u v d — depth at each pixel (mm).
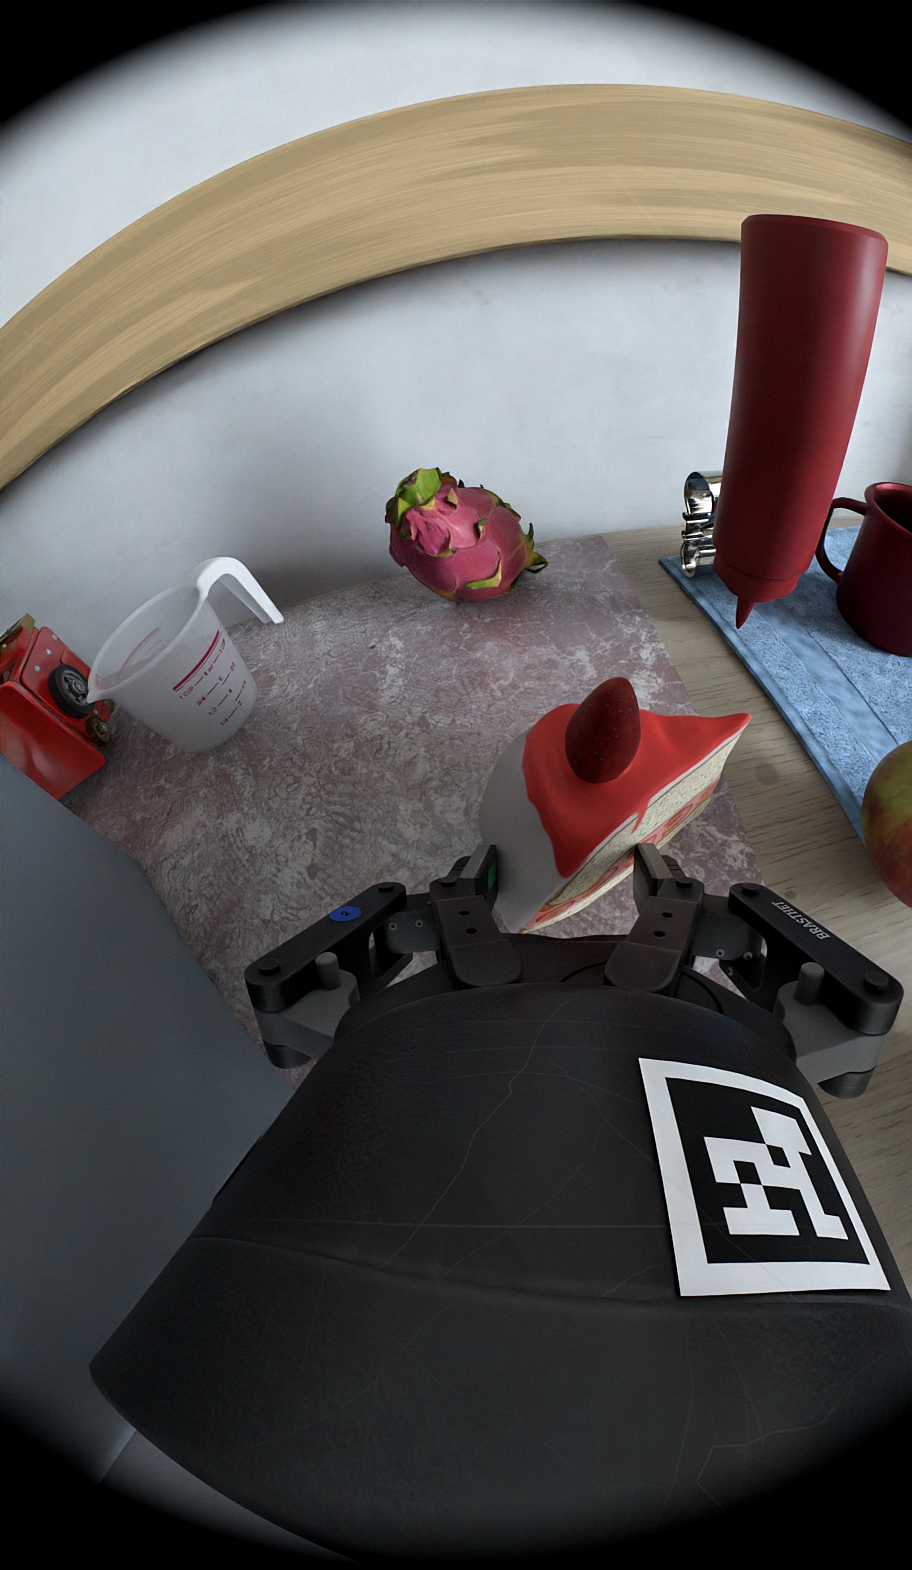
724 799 190
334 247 144
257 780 260
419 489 208
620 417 269
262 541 342
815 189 87
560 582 293
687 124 77
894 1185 87
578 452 295
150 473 270
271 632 342
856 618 208
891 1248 73
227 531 328
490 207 131
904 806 120
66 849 162
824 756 184
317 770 253
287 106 83
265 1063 165
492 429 279
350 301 195
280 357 220
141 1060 98
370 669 287
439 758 238
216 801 260
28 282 123
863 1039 55
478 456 298
